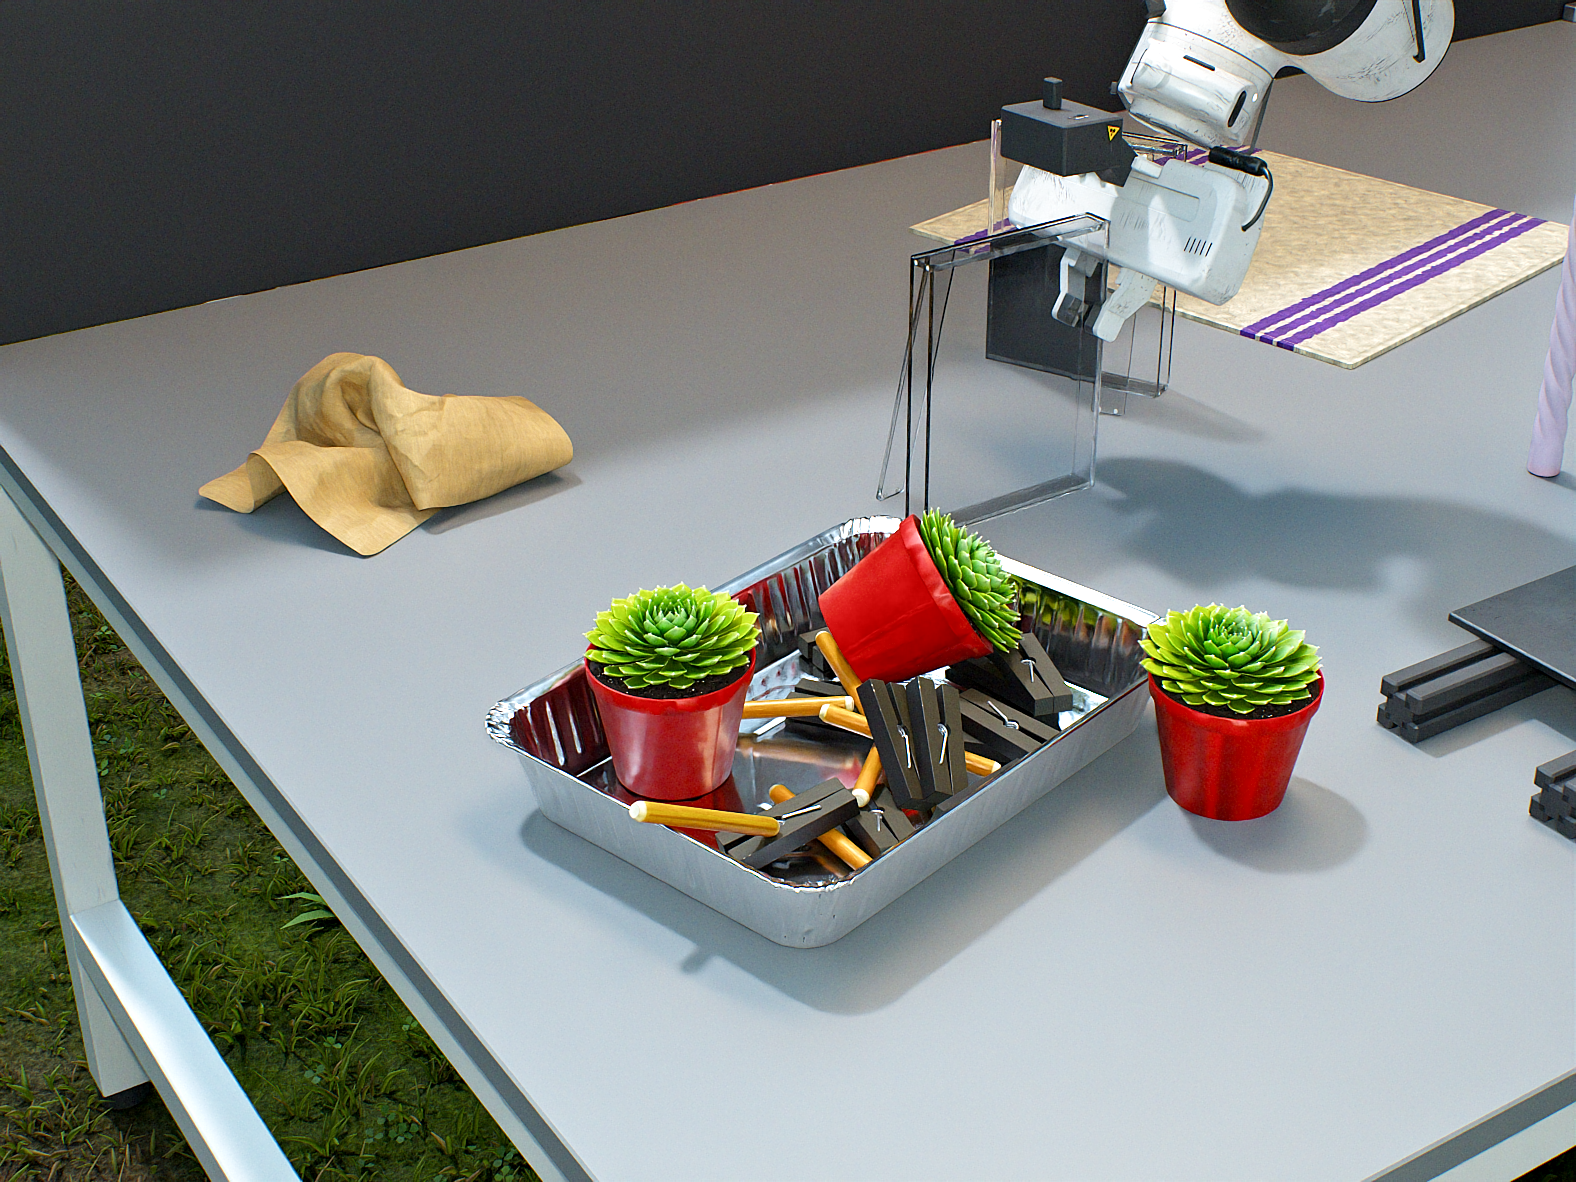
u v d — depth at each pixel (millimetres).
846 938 1098
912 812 1191
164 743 2593
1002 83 2197
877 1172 956
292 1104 2056
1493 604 1312
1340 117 2273
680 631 1172
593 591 1408
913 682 1197
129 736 2591
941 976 1072
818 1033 1036
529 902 1125
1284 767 1171
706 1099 997
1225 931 1101
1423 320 1784
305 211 1857
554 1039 1033
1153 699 1175
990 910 1117
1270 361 1724
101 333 1785
